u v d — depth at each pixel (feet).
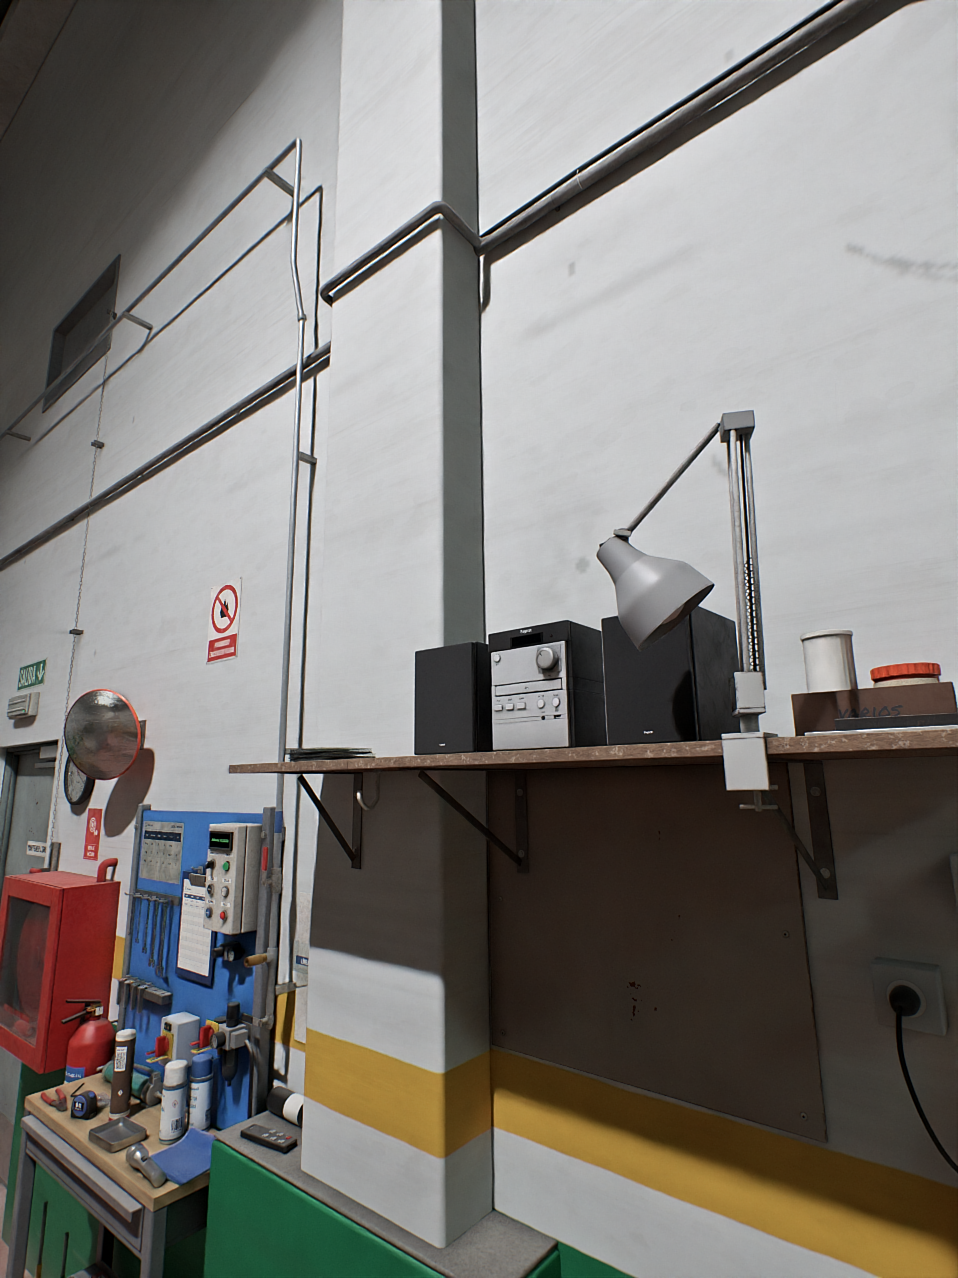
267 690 7.253
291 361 7.976
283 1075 6.147
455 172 6.024
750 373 4.312
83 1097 6.605
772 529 4.072
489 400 5.774
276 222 8.749
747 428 2.912
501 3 6.485
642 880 4.221
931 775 3.381
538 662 3.584
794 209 4.290
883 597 3.638
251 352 8.646
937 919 3.279
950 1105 3.143
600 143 5.414
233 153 9.941
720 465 4.347
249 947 6.494
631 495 4.736
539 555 5.175
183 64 11.879
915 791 3.414
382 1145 4.603
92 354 13.234
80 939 8.282
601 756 3.033
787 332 4.198
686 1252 3.769
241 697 7.561
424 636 5.093
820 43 4.348
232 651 7.817
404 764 3.819
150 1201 5.321
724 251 4.561
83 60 16.423
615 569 2.895
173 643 8.802
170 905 7.541
